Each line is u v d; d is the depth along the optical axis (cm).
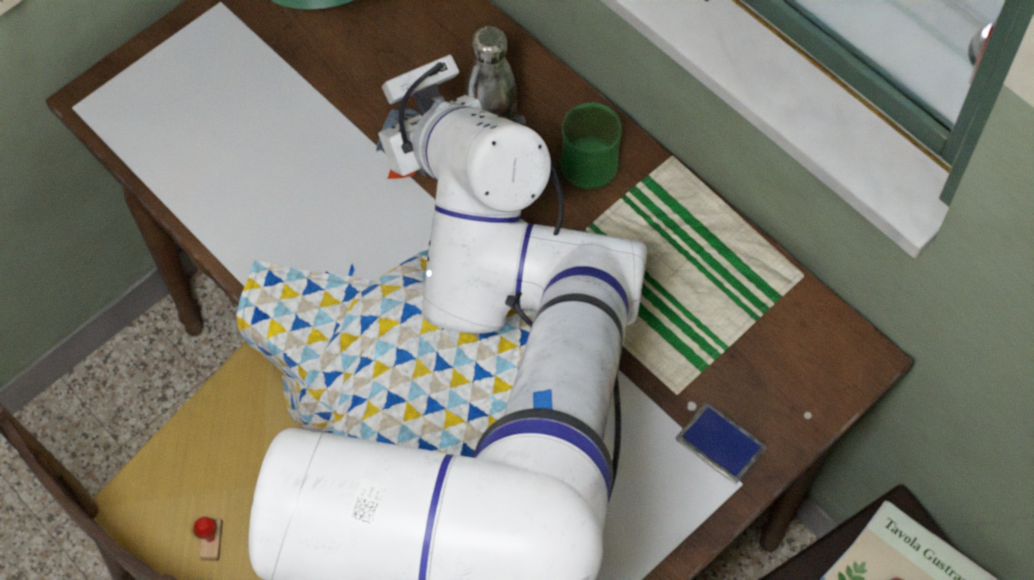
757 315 216.2
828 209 208.4
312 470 131.3
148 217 259.7
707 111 216.5
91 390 295.9
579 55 235.0
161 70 236.5
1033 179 170.5
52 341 288.4
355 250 221.5
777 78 203.4
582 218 223.8
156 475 239.1
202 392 245.7
